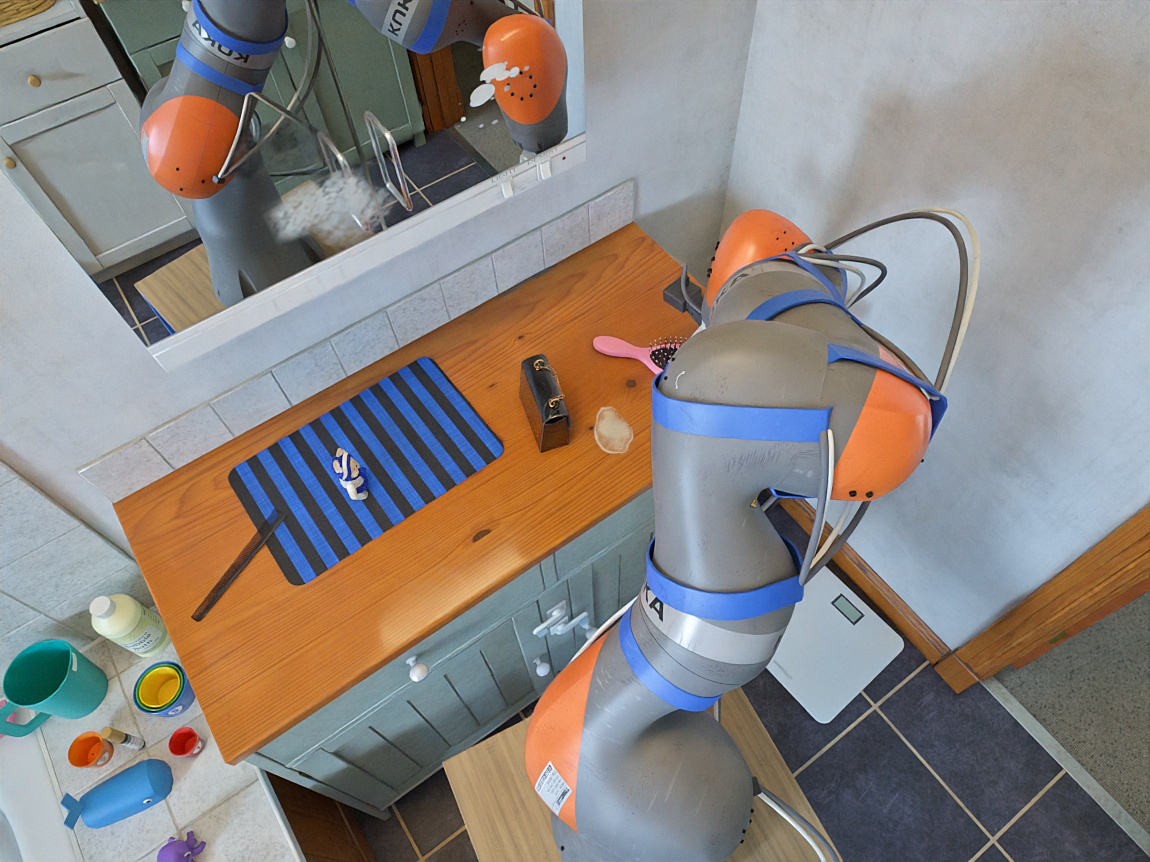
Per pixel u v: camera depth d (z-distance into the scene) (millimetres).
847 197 1348
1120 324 1050
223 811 1269
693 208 1598
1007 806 1730
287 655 1085
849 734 1818
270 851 1236
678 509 659
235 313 915
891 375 628
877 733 1817
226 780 1293
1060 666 1881
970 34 1015
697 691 708
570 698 776
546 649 1560
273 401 1262
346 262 960
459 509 1192
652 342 1345
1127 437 1132
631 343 1345
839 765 1784
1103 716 1820
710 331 644
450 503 1198
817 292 764
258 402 1244
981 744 1797
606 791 751
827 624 1930
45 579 1237
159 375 1107
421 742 1527
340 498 1206
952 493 1524
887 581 1899
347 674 1069
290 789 1429
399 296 1278
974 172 1116
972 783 1756
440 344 1357
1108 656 1889
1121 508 1206
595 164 1333
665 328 1360
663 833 739
